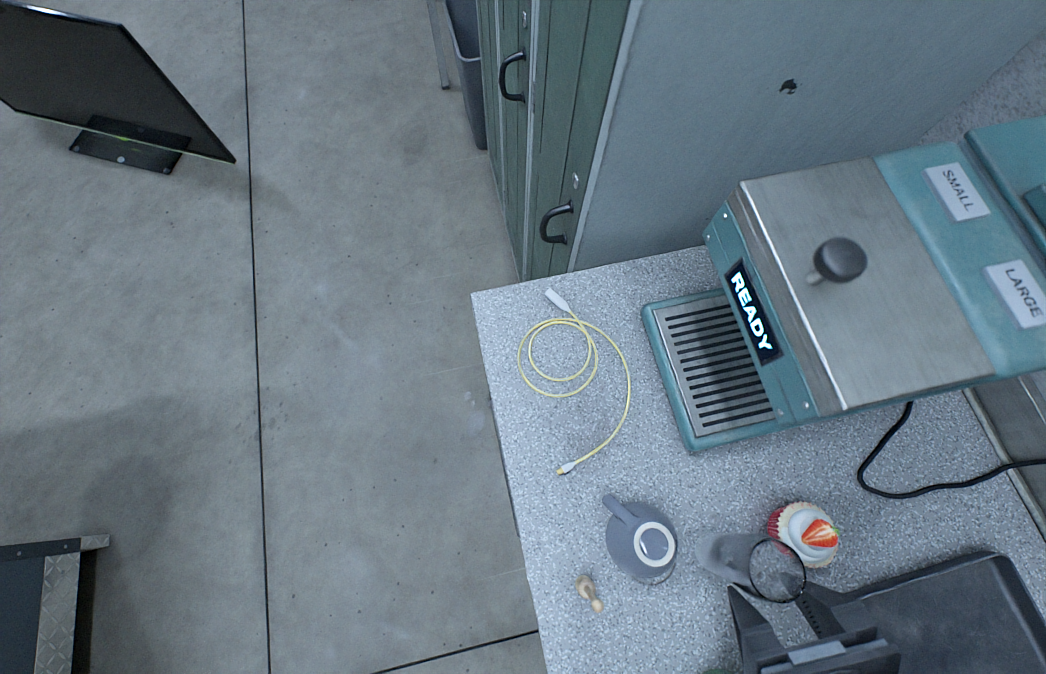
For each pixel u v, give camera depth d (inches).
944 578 21.58
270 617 52.21
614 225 25.47
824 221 14.44
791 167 23.93
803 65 17.29
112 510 55.90
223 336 63.23
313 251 67.57
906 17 16.23
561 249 31.80
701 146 20.54
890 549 22.09
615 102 16.99
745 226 15.15
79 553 50.67
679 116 18.38
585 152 21.83
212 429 59.10
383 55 80.21
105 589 53.11
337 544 54.70
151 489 56.70
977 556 21.27
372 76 78.63
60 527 55.27
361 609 52.48
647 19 14.02
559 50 22.56
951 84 20.40
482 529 55.26
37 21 52.30
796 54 16.70
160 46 80.83
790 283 13.74
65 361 62.03
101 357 62.22
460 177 71.87
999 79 21.11
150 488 56.74
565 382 24.75
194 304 64.78
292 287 65.66
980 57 19.13
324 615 52.28
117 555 54.28
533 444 23.68
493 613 52.37
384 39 81.45
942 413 24.23
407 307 64.68
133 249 67.63
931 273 13.85
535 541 22.18
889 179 15.13
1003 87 21.02
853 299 13.57
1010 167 14.84
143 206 70.06
